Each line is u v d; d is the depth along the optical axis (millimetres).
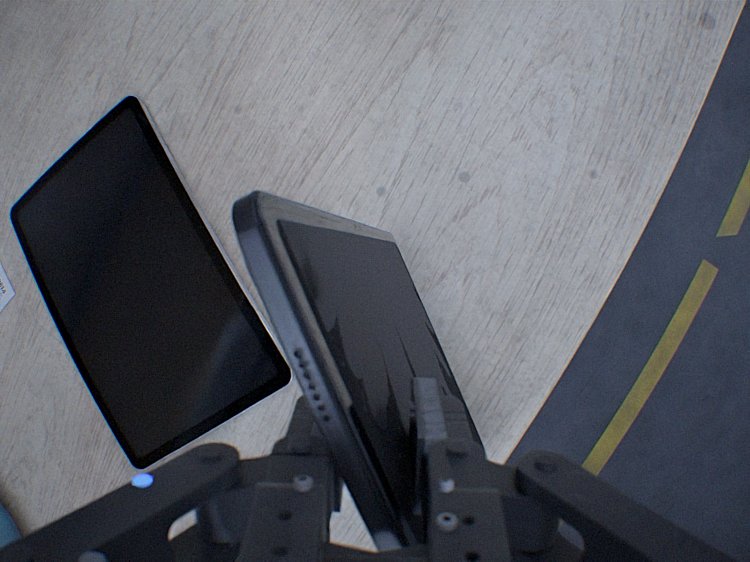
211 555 105
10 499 438
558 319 351
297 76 373
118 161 392
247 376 380
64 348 415
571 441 1221
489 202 356
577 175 346
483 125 354
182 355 388
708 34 324
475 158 356
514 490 108
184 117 389
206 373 385
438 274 363
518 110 350
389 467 129
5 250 423
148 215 389
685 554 76
